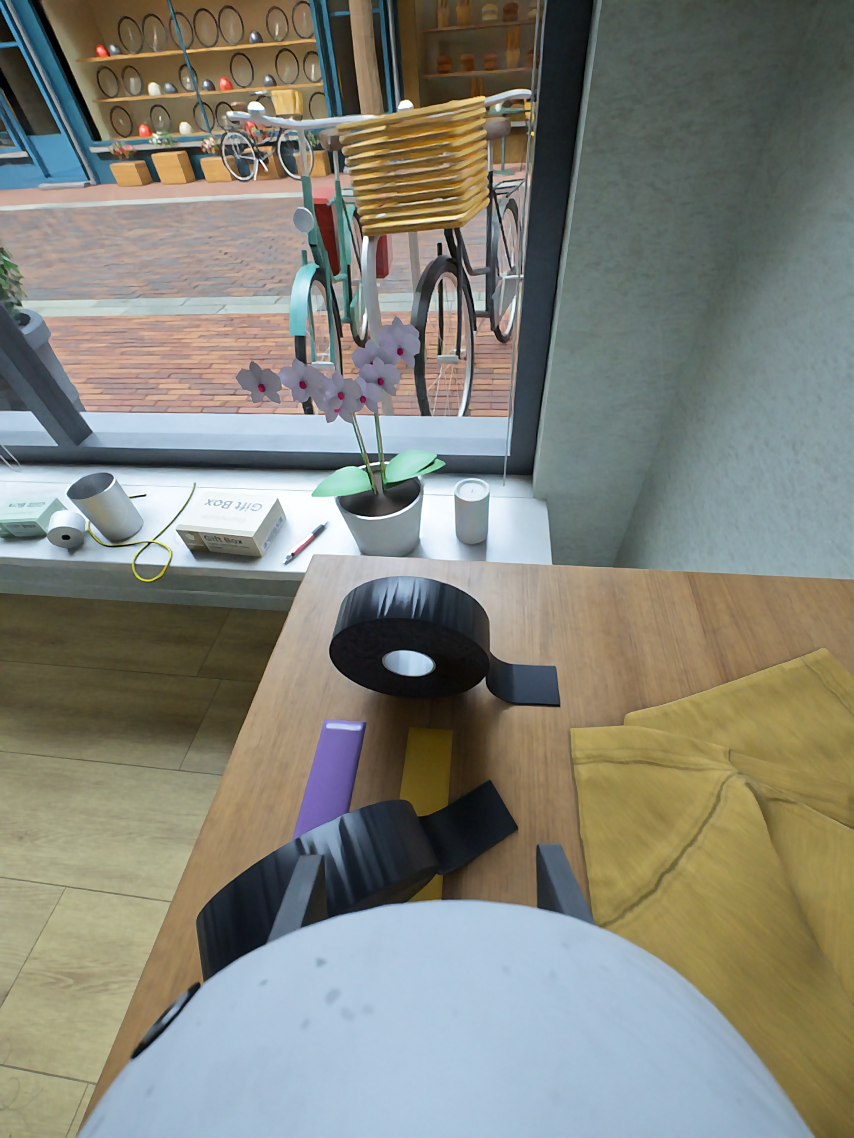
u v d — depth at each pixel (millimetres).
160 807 1056
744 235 580
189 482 1089
